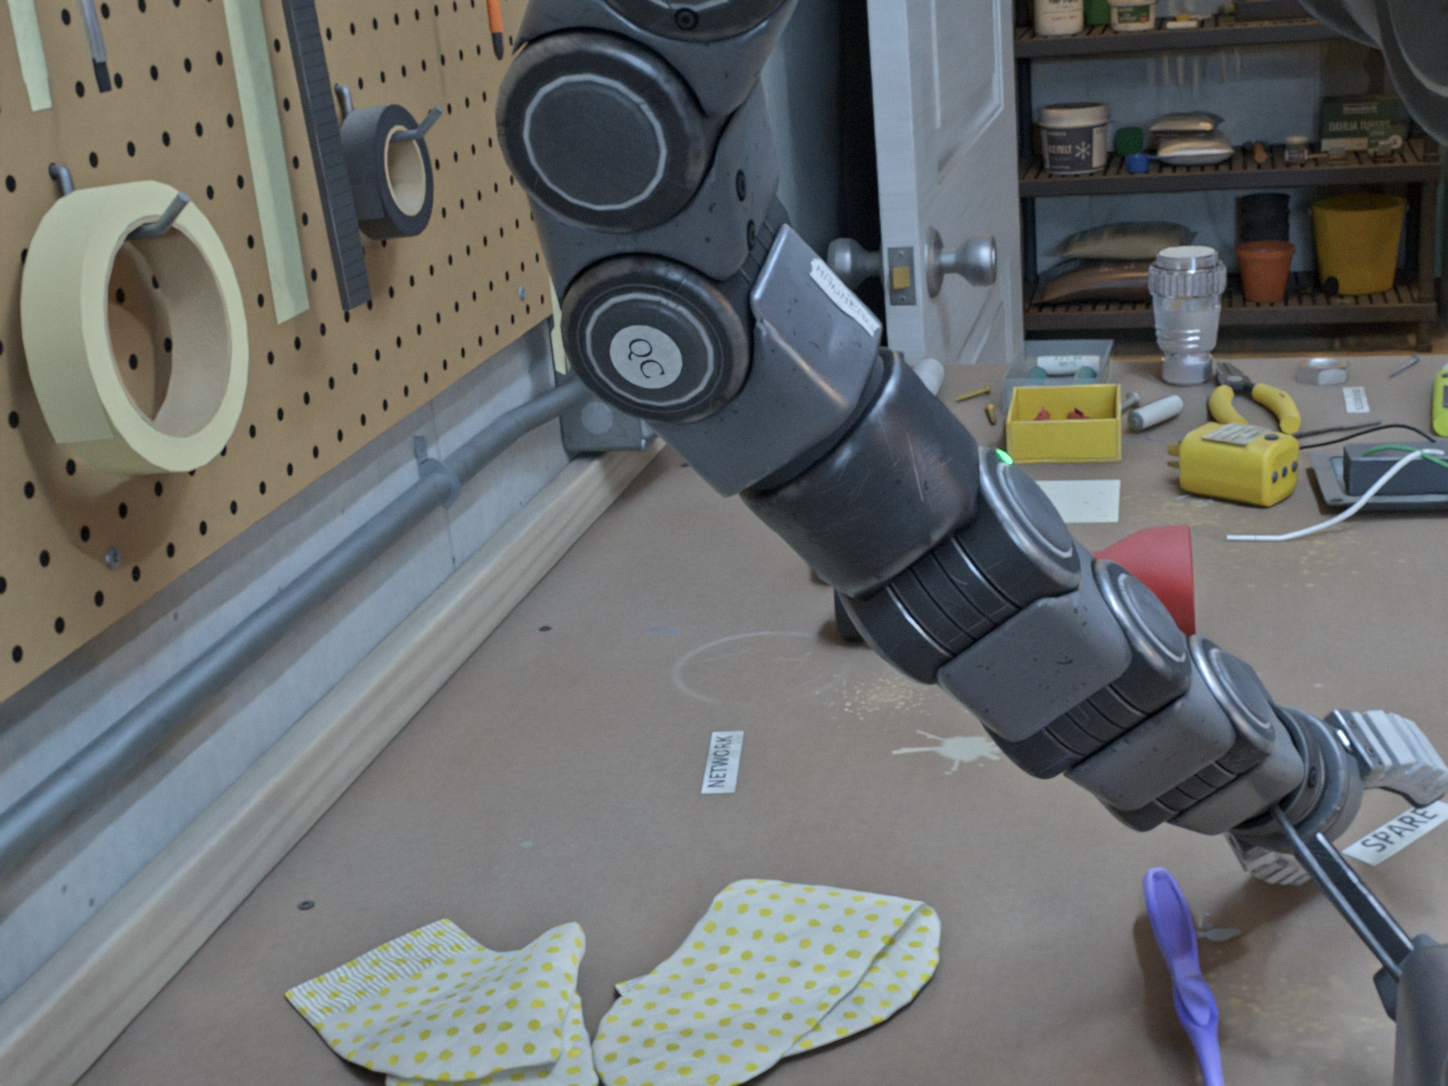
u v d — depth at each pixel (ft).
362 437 2.886
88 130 2.182
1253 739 1.782
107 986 2.239
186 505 2.396
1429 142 14.952
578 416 3.944
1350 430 4.136
